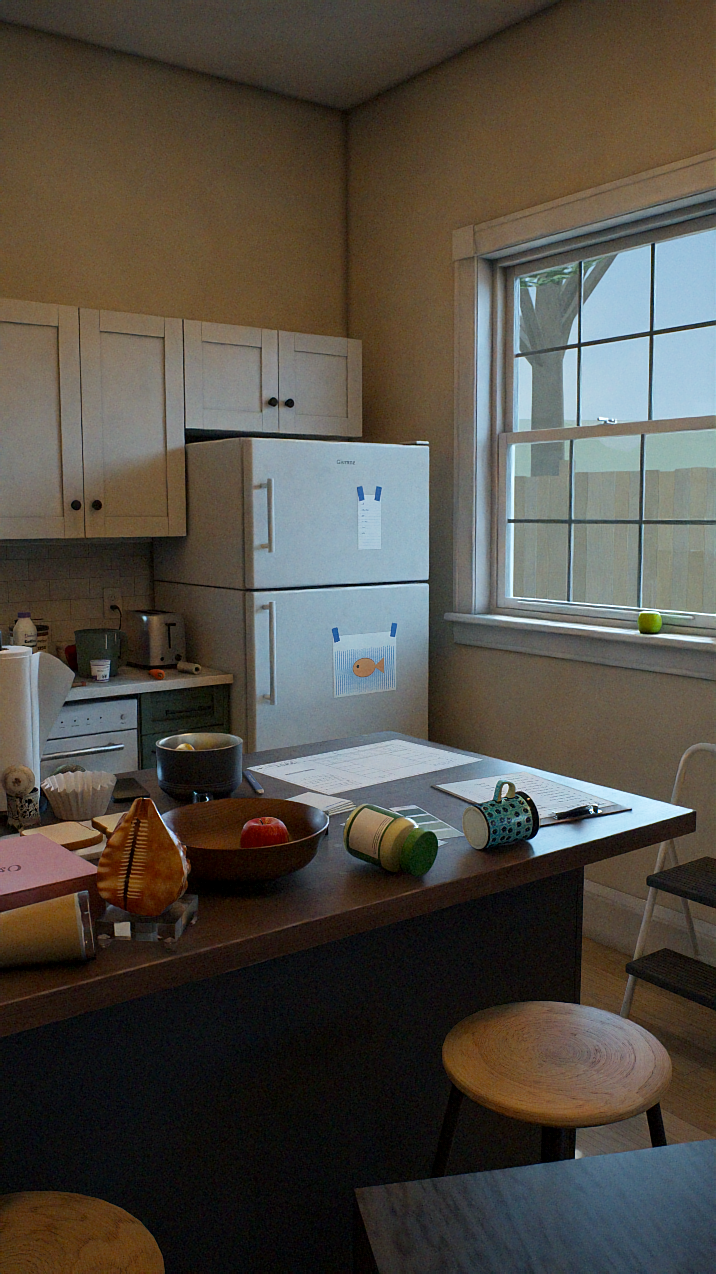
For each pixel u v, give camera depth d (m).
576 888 2.093
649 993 3.141
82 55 3.655
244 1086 1.653
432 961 1.873
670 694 3.234
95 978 1.199
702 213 3.115
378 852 1.530
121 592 3.932
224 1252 1.658
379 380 4.290
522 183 3.572
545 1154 1.735
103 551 3.874
